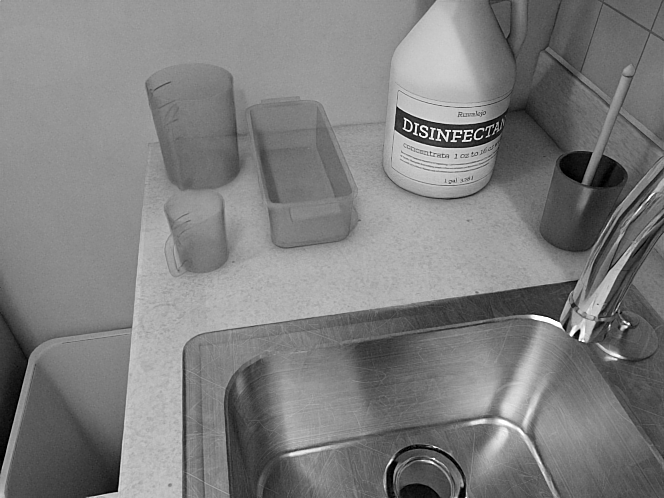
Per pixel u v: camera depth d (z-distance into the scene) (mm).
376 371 593
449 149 682
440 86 635
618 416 515
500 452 656
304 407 606
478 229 693
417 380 617
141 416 495
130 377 525
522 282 625
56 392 1060
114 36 729
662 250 655
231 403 524
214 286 615
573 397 580
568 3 792
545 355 606
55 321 1037
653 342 553
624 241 259
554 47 838
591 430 555
